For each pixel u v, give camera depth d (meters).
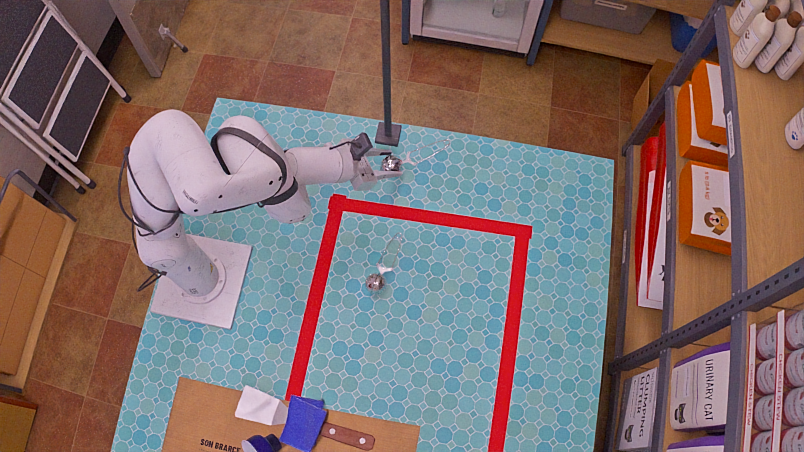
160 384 1.313
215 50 2.592
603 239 1.448
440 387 1.318
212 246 1.425
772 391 1.074
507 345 1.352
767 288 1.106
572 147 2.413
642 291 1.997
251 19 2.657
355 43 2.601
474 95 2.501
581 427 1.282
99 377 2.057
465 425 1.286
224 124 0.976
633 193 2.228
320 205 1.479
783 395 1.003
